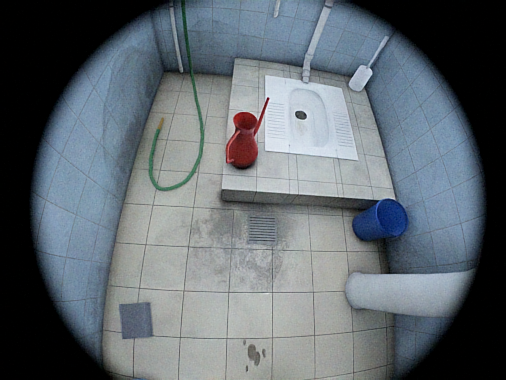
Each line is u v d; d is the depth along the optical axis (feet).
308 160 3.270
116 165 2.799
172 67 4.085
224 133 3.802
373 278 2.667
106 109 2.379
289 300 2.974
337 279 3.179
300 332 2.838
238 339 2.699
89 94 1.983
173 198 3.243
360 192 3.210
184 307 2.741
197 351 2.570
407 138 3.073
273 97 3.618
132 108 3.061
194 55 3.842
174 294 2.778
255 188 2.968
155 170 3.358
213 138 3.730
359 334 2.928
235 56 3.894
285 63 4.032
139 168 3.329
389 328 3.013
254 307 2.874
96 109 2.173
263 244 3.200
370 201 3.279
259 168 3.090
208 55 3.857
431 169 2.618
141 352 2.449
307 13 3.015
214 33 3.413
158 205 3.169
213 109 3.963
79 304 2.017
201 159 3.549
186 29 2.996
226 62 4.025
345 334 2.905
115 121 2.634
